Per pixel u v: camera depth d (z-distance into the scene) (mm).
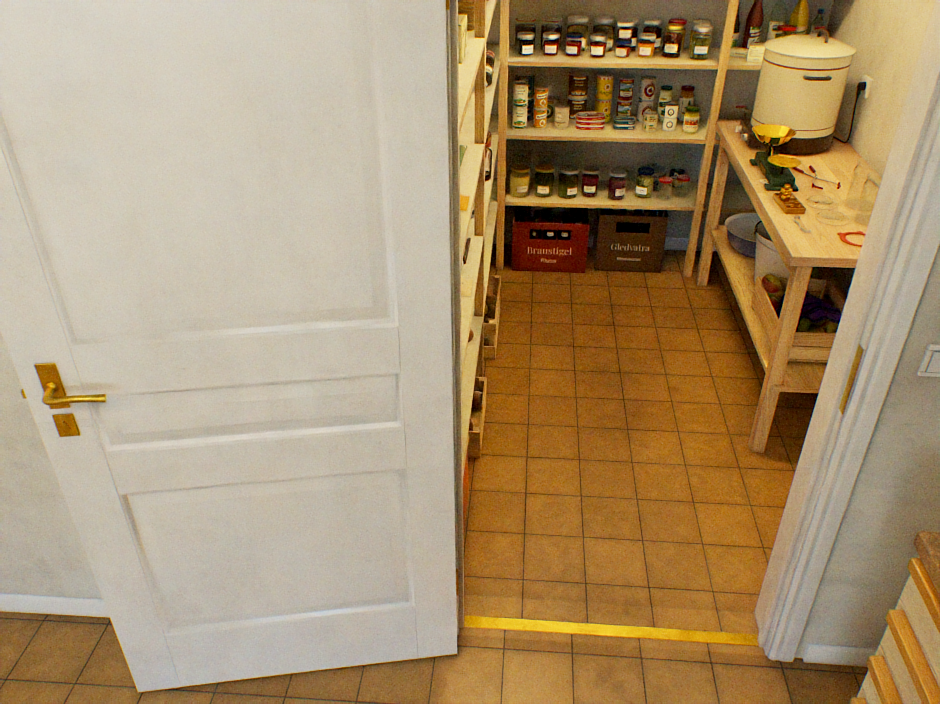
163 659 2182
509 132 3986
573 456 3084
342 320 1693
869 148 3339
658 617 2461
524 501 2879
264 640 2196
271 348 1694
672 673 2300
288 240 1571
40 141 1409
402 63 1412
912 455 1911
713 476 2991
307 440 1841
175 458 1818
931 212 1565
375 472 1936
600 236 4252
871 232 1744
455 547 2101
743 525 2783
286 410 1793
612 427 3233
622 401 3378
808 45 3238
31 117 1385
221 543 1986
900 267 1634
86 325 1615
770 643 2319
